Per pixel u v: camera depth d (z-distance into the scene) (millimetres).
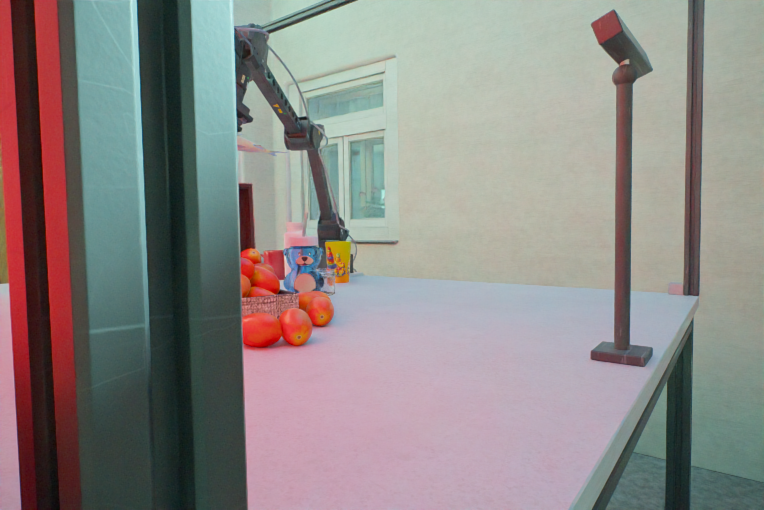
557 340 697
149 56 85
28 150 81
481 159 2425
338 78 2993
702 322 1911
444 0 2501
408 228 2701
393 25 2692
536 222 2278
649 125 1985
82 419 72
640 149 2008
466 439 376
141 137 79
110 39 73
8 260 87
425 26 2574
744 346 1836
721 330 1876
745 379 1840
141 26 84
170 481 90
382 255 2816
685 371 1095
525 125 2286
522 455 349
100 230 73
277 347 680
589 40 2103
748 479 1833
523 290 1245
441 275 2592
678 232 1944
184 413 89
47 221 75
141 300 78
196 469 88
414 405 450
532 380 518
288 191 3275
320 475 325
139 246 77
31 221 82
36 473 84
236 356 93
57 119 71
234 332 92
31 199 82
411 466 335
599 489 340
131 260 76
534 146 2266
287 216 3278
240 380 94
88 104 71
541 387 495
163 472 88
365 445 369
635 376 526
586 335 725
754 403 1827
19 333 85
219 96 89
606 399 458
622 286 587
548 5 2197
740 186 1819
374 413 432
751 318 1820
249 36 913
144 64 84
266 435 389
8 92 82
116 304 75
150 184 86
